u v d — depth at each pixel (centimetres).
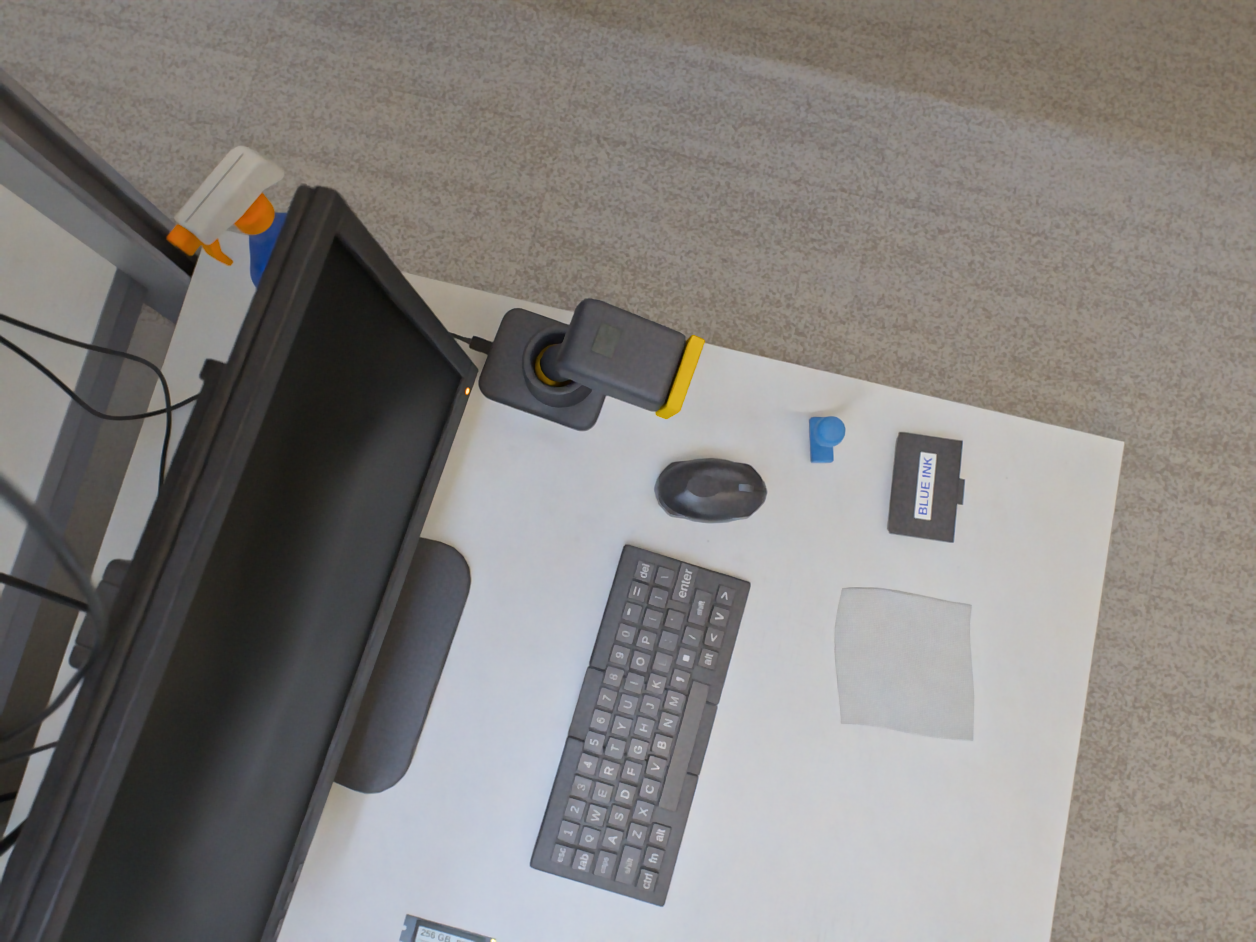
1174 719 165.0
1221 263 179.7
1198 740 164.3
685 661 84.6
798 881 82.7
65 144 72.2
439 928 81.8
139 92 185.8
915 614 86.7
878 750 84.7
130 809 45.6
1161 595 168.7
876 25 188.4
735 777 84.2
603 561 87.6
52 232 93.2
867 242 180.4
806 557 87.7
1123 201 181.9
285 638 56.7
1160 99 185.6
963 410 90.1
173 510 44.4
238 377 45.7
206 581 46.4
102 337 92.7
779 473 89.1
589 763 82.6
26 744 136.5
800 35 188.0
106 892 45.6
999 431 89.8
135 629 43.5
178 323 91.6
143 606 43.7
